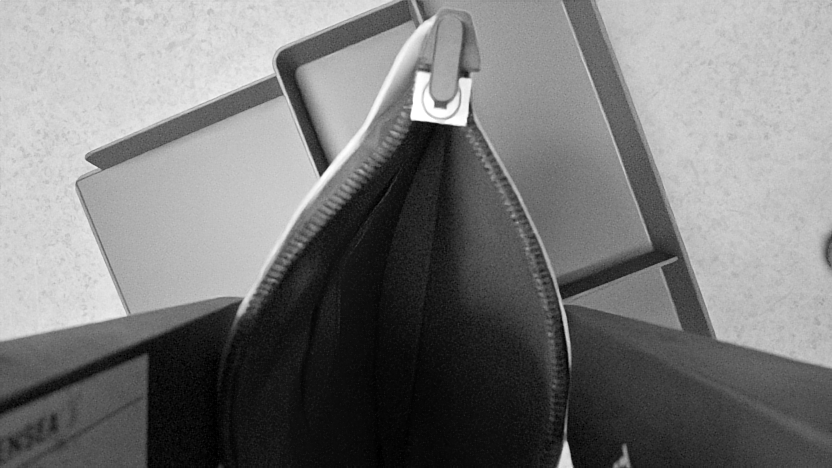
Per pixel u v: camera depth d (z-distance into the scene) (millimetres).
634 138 256
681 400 59
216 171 367
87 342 62
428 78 89
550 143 283
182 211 369
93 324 74
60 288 382
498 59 281
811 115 355
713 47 355
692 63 356
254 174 366
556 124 282
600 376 83
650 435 66
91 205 371
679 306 280
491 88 282
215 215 369
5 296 384
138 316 82
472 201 133
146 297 375
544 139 283
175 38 367
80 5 368
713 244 364
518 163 284
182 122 338
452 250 162
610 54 247
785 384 52
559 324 96
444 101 87
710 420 53
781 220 361
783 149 358
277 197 366
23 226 380
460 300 151
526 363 115
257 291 89
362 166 91
